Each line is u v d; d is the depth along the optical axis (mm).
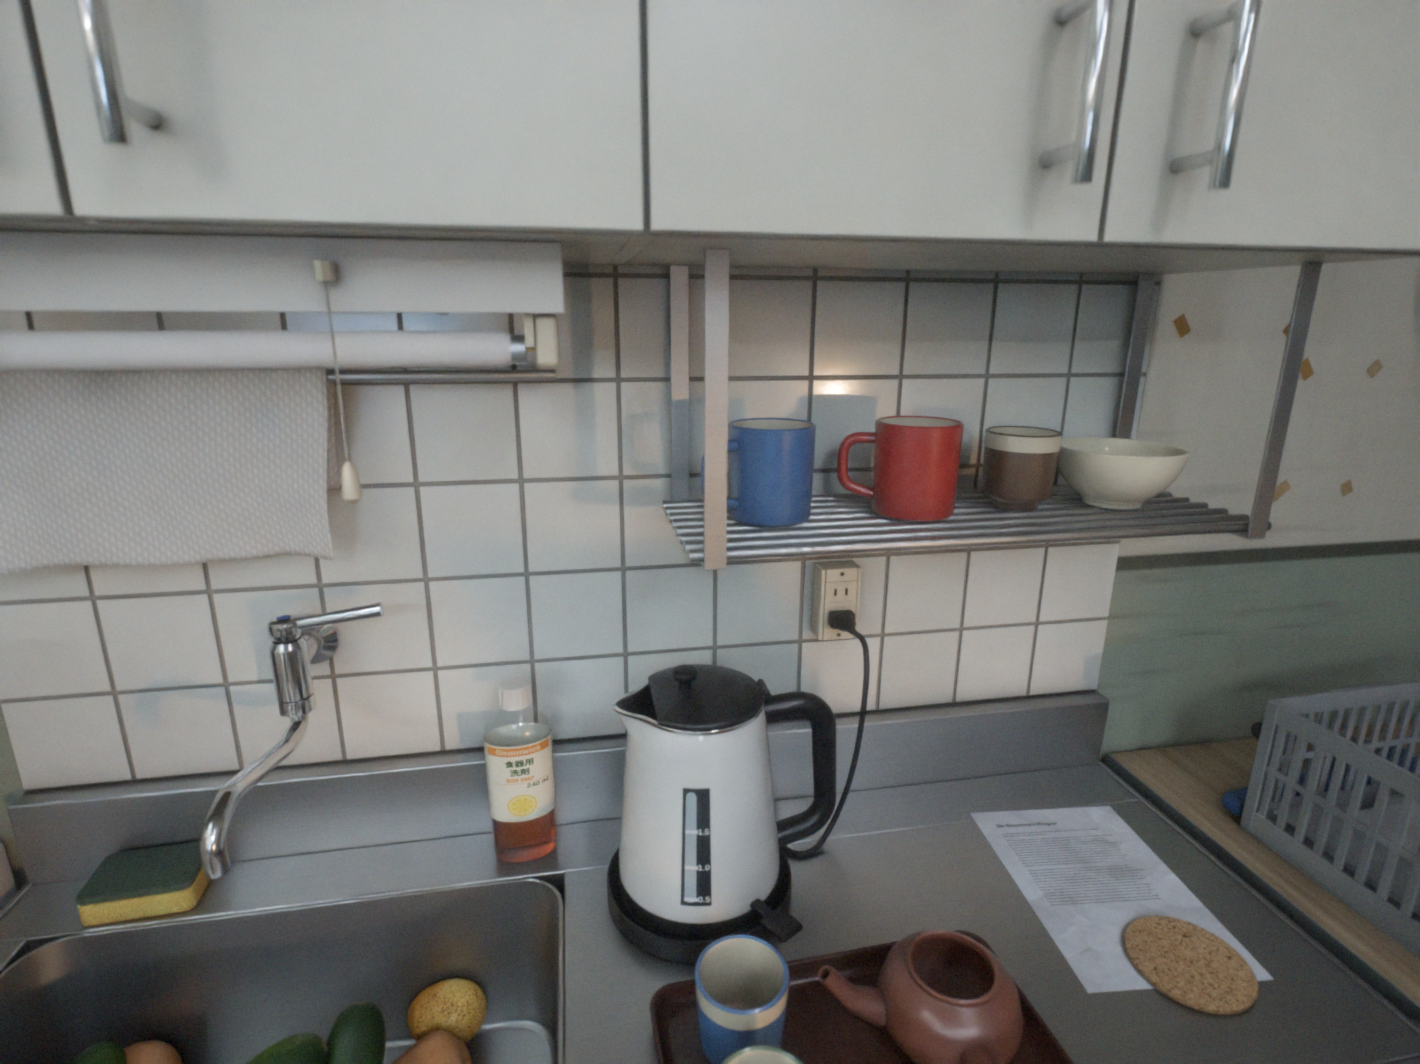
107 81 342
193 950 711
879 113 448
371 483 730
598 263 695
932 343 795
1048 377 831
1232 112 443
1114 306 823
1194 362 866
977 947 589
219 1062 739
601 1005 620
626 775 689
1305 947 679
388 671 785
